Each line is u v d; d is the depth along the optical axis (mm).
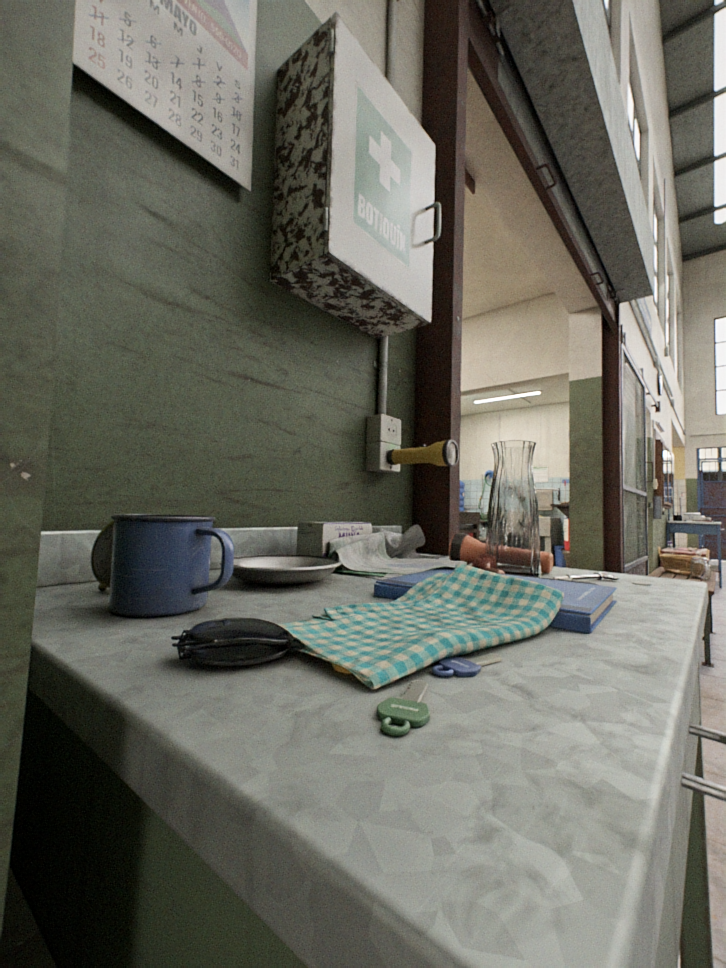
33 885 283
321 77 684
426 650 248
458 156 1069
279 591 473
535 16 1254
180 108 599
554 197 1795
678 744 196
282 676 234
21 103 154
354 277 715
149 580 347
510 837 123
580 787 147
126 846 210
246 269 700
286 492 754
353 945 105
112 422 540
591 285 2274
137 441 563
